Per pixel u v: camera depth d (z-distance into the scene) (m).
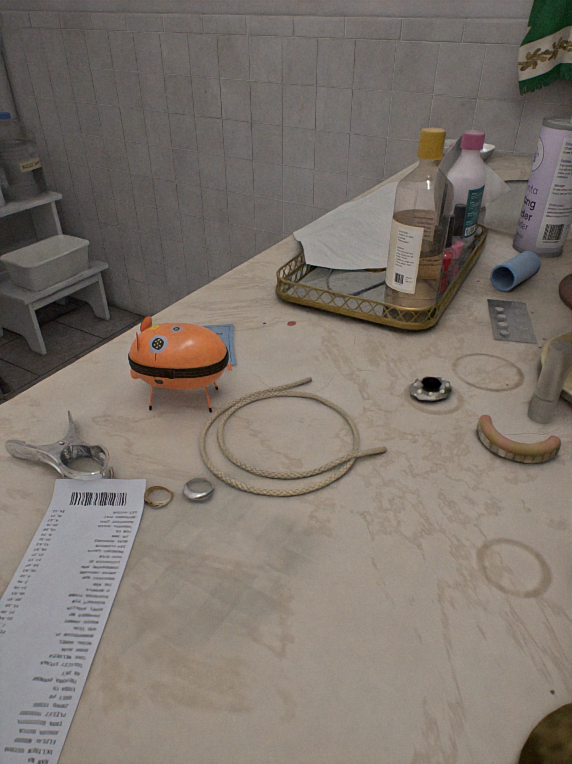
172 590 0.324
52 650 0.293
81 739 0.259
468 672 0.285
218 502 0.380
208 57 1.627
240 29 1.535
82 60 1.874
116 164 2.030
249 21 1.511
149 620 0.308
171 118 1.802
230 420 0.455
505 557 0.344
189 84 1.705
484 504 0.380
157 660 0.290
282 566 0.338
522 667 0.287
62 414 0.461
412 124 1.423
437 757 0.253
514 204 1.170
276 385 0.497
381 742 0.258
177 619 0.309
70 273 2.105
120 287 2.369
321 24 1.418
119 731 0.262
